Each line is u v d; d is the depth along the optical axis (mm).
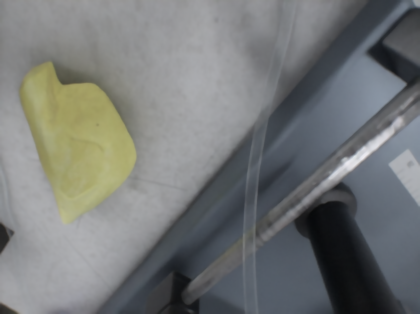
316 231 128
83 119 116
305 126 118
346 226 120
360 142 93
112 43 126
